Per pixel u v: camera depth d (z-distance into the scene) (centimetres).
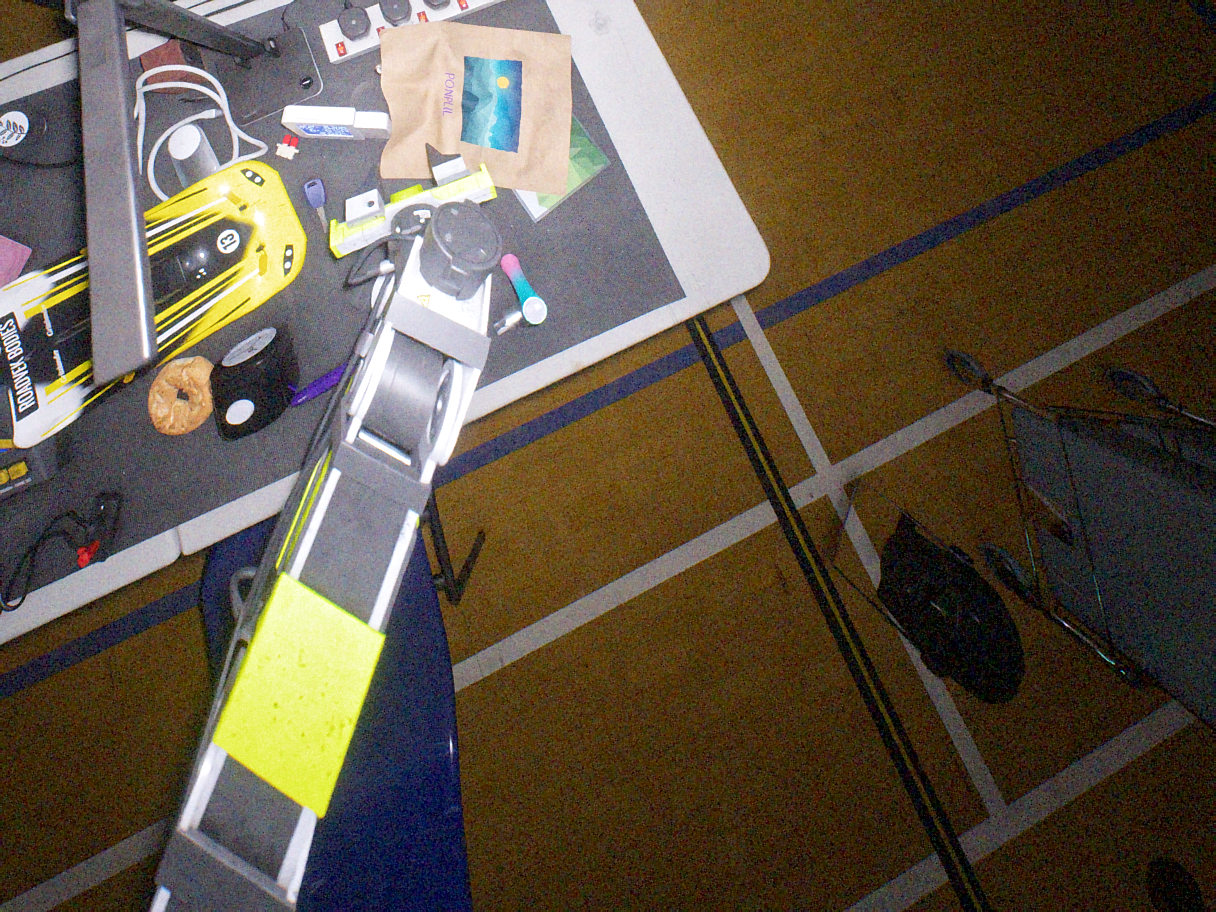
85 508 49.1
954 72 135.8
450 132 56.4
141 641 101.5
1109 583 85.8
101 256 23.4
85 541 47.4
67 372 43.7
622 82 61.9
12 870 92.0
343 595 22.7
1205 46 137.5
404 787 61.3
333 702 21.2
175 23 40.3
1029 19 140.2
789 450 110.5
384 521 23.7
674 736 96.8
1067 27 139.4
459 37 61.2
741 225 56.9
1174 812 93.3
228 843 19.8
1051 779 94.6
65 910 90.5
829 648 100.5
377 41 59.8
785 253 122.5
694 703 98.2
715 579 103.9
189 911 19.1
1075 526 90.8
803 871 91.3
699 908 90.0
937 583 90.3
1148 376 114.2
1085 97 133.5
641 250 55.8
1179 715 97.2
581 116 60.3
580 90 61.2
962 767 95.3
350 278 36.9
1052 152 129.3
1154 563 80.9
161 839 93.0
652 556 105.1
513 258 54.4
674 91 61.6
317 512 23.6
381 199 43.8
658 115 60.7
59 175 58.6
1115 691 98.3
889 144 130.2
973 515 106.8
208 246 47.4
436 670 66.8
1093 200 125.7
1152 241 122.8
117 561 48.2
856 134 131.0
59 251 56.2
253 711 21.0
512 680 99.4
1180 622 77.7
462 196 40.6
